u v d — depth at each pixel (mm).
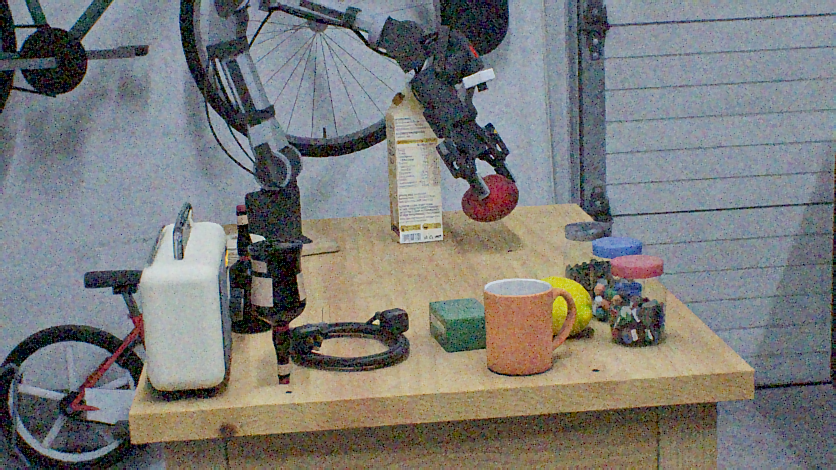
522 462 1650
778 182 4007
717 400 1610
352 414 1574
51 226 3904
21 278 3926
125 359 3627
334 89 3896
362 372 1657
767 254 4049
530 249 2235
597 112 3915
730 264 4045
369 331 1785
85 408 3605
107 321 3974
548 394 1590
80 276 3940
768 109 3959
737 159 3982
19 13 3776
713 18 3891
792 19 3912
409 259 2204
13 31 3455
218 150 3902
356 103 3909
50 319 3958
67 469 3687
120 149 3876
